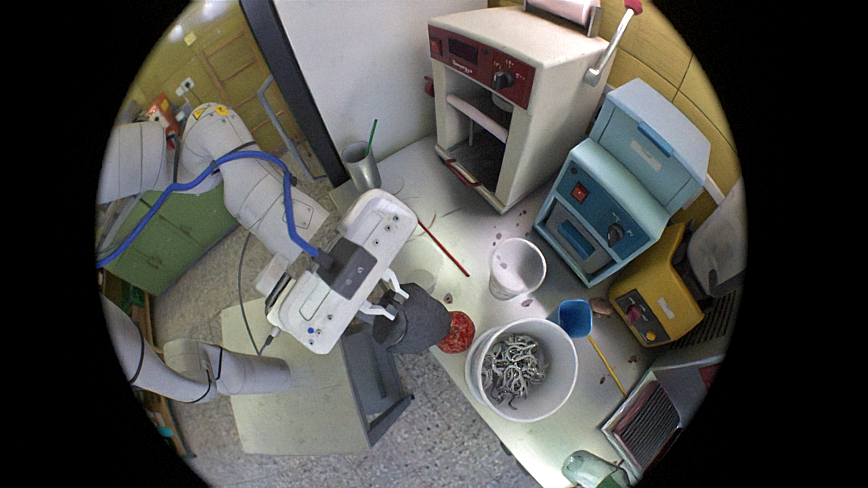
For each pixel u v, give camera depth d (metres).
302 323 0.244
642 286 0.335
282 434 0.445
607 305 0.402
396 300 0.301
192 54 0.920
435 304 0.366
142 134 0.114
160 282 1.401
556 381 0.324
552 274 0.487
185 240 1.407
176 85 0.984
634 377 0.355
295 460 0.979
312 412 0.475
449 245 0.540
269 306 0.241
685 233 0.292
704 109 0.214
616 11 0.257
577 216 0.389
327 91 0.476
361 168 0.533
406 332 0.339
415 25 0.455
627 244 0.306
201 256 1.682
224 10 0.846
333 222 1.680
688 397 0.226
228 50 1.103
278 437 0.440
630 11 0.198
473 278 0.502
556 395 0.294
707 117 0.218
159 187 0.157
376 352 1.076
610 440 0.291
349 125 0.581
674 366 0.268
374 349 1.083
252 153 0.204
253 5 0.242
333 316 0.259
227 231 1.736
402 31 0.453
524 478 0.859
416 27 0.461
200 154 0.186
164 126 0.949
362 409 0.511
